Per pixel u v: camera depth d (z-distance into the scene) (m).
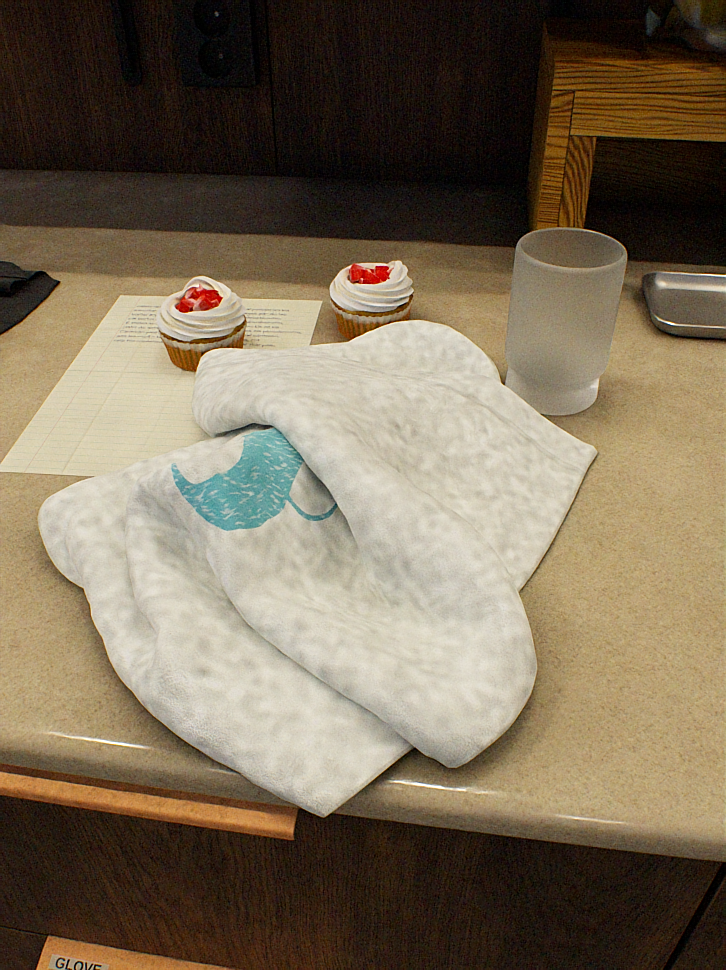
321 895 0.465
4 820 0.470
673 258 0.775
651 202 0.886
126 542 0.425
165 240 0.822
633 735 0.373
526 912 0.441
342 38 0.864
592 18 0.799
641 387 0.600
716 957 0.444
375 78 0.884
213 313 0.602
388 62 0.872
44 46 0.913
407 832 0.408
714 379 0.608
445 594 0.396
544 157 0.680
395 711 0.353
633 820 0.342
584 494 0.506
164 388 0.606
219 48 0.886
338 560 0.438
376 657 0.369
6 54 0.924
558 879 0.415
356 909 0.469
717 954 0.441
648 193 0.881
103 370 0.628
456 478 0.484
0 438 0.561
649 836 0.341
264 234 0.830
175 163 0.975
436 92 0.883
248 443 0.416
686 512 0.492
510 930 0.457
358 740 0.357
